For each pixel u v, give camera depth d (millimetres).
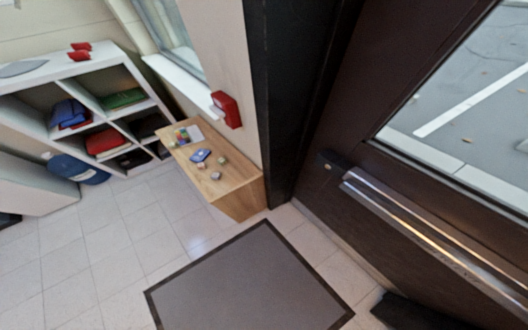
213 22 338
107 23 1103
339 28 290
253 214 1410
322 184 806
